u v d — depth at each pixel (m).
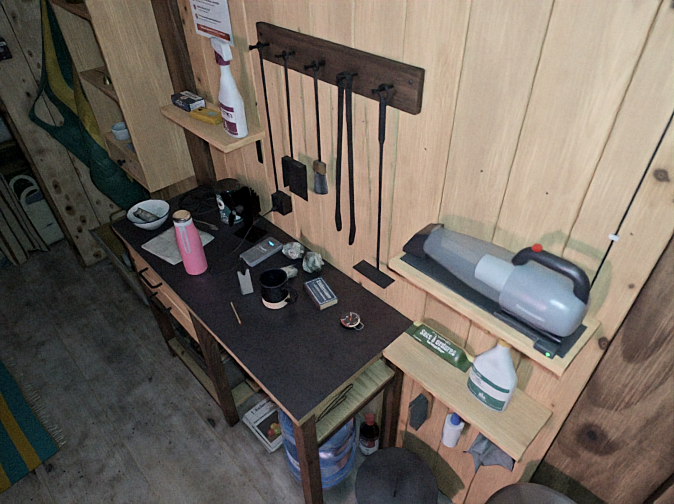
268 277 1.363
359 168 1.172
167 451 1.818
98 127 1.998
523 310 0.803
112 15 1.481
